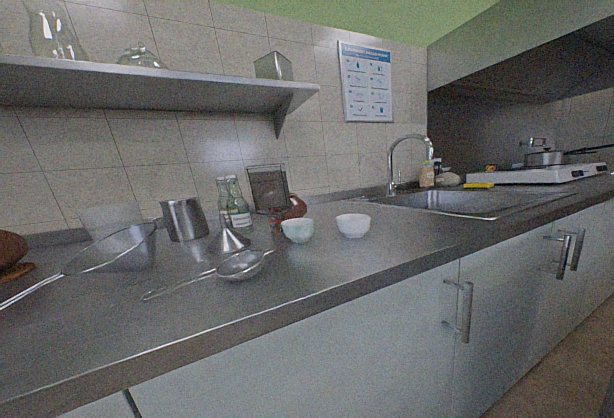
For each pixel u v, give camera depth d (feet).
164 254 1.433
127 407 0.652
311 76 2.826
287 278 0.930
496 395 1.990
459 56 3.187
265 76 2.158
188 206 1.694
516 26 2.603
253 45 2.474
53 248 1.913
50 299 0.945
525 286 1.803
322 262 1.062
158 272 1.134
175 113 2.280
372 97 3.253
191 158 2.419
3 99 1.665
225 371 0.769
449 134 4.173
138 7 2.011
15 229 1.938
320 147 3.071
